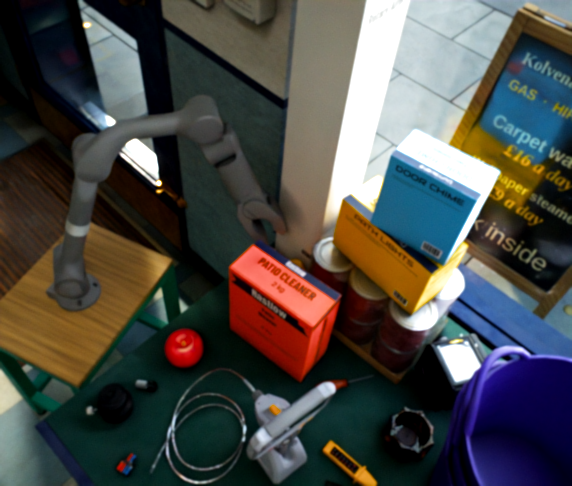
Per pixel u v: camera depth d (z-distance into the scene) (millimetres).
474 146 1815
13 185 2257
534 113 1652
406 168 879
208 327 1250
